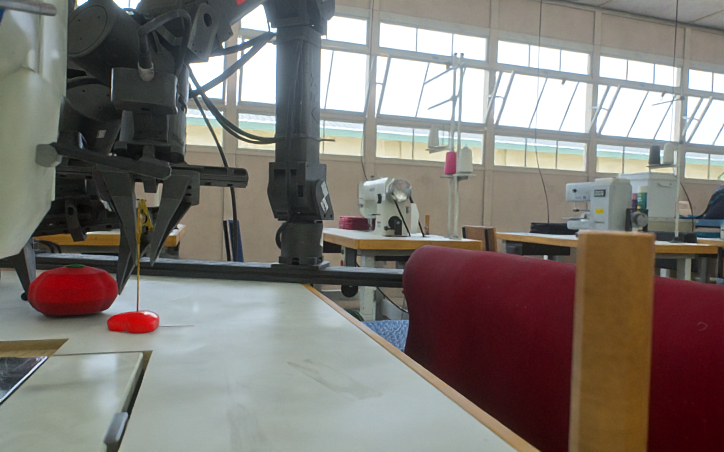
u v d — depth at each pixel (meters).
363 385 0.322
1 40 0.229
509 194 5.206
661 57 5.728
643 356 0.156
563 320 0.401
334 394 0.305
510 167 5.204
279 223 4.518
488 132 5.096
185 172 0.467
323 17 0.736
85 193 0.551
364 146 4.734
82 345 0.392
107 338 0.415
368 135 4.724
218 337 0.430
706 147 6.007
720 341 0.287
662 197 4.144
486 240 2.677
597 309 0.158
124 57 0.458
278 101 0.748
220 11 0.561
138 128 0.471
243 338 0.429
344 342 0.427
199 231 4.319
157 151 0.482
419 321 0.633
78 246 1.882
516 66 5.191
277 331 0.458
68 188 0.547
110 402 0.281
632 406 0.156
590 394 0.160
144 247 0.586
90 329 0.443
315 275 0.761
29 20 0.254
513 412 0.448
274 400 0.292
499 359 0.469
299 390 0.310
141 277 0.770
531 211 5.290
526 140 5.255
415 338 0.648
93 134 0.555
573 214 5.447
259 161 4.451
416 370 0.357
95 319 0.481
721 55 6.007
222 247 4.380
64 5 0.321
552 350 0.405
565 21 5.348
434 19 4.905
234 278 0.774
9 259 0.509
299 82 0.718
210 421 0.261
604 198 2.825
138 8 0.532
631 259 0.154
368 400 0.297
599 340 0.157
